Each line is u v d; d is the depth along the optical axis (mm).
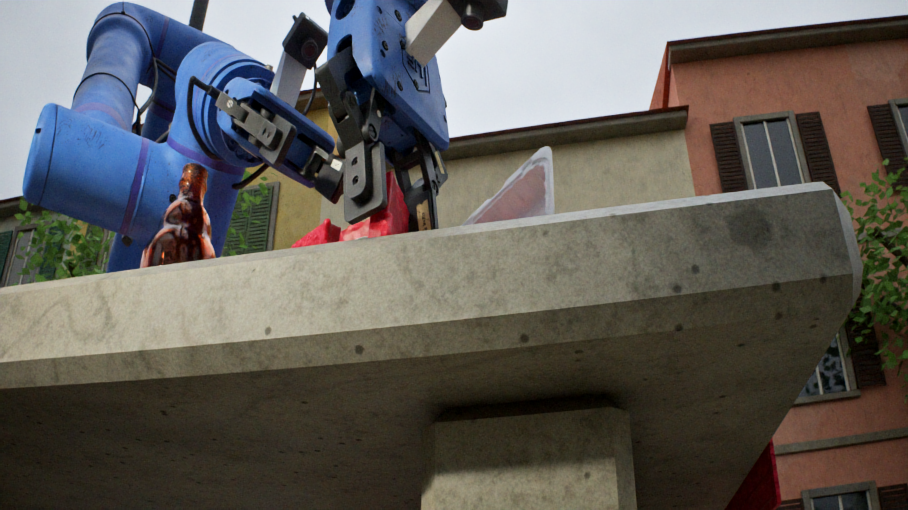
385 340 407
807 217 380
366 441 536
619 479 425
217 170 796
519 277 401
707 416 504
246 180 807
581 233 404
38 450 581
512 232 413
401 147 536
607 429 437
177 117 791
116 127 778
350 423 502
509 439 447
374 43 476
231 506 728
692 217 394
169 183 780
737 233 385
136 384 445
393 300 411
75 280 475
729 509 825
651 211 401
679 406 484
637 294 383
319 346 414
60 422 514
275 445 547
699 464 611
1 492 729
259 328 421
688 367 427
